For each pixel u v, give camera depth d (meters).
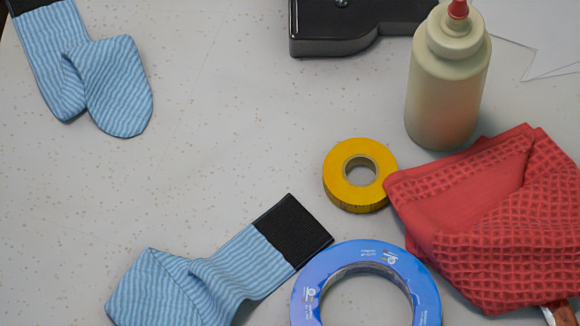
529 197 1.132
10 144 1.199
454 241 1.097
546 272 1.104
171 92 1.221
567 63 1.231
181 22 1.253
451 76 1.082
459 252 1.100
